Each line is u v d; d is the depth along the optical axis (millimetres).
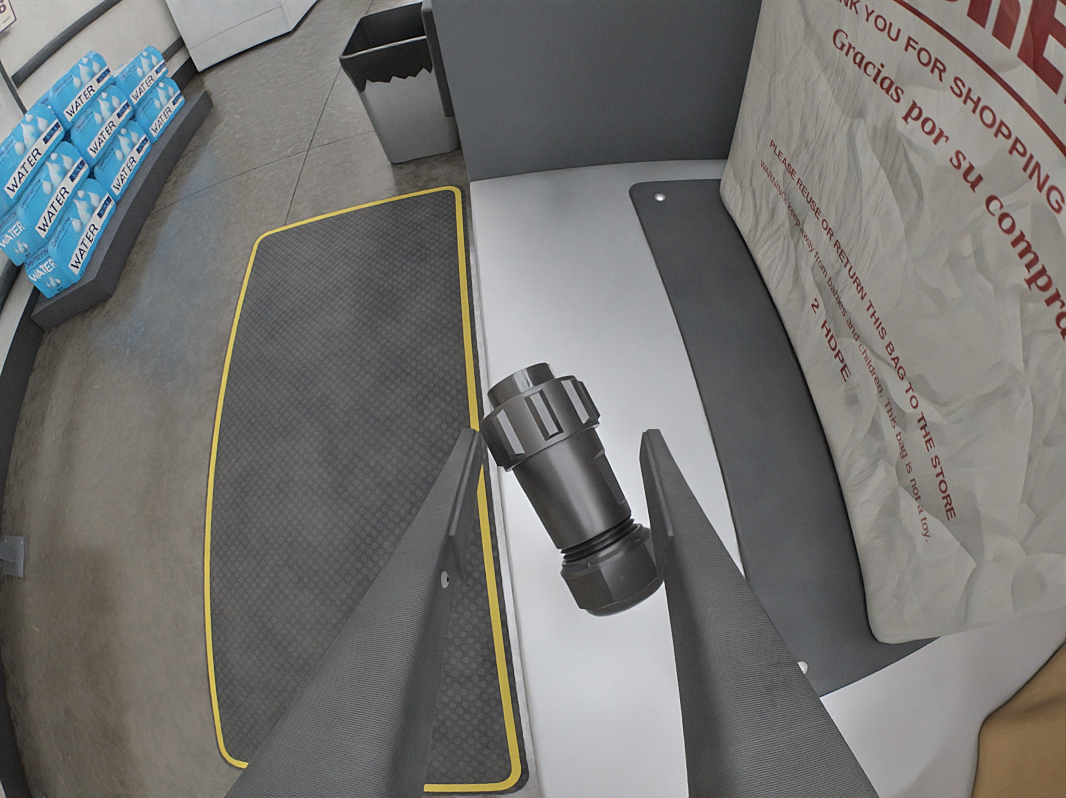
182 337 1043
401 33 1106
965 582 118
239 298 1068
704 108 297
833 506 217
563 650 206
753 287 278
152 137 1412
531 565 224
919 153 112
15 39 518
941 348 130
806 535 213
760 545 214
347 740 53
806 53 155
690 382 258
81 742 571
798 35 154
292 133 1409
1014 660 154
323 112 1447
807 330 232
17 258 875
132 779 553
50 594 751
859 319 181
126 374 1018
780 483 226
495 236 315
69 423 976
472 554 765
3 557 730
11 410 984
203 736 630
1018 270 83
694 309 273
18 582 760
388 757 52
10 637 676
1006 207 80
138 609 745
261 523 809
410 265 1037
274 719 647
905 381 155
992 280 96
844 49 128
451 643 704
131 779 553
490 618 722
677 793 168
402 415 881
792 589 202
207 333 1036
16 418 1009
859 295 177
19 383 1036
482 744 628
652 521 107
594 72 269
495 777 602
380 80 965
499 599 737
